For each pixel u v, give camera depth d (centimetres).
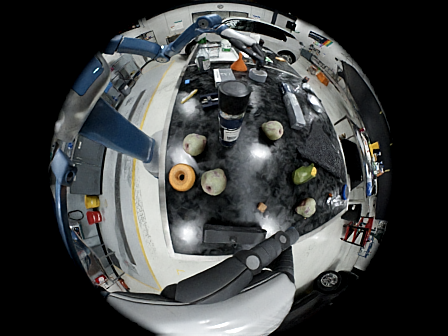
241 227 29.4
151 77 157.5
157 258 95.3
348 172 84.1
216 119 35.9
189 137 27.1
